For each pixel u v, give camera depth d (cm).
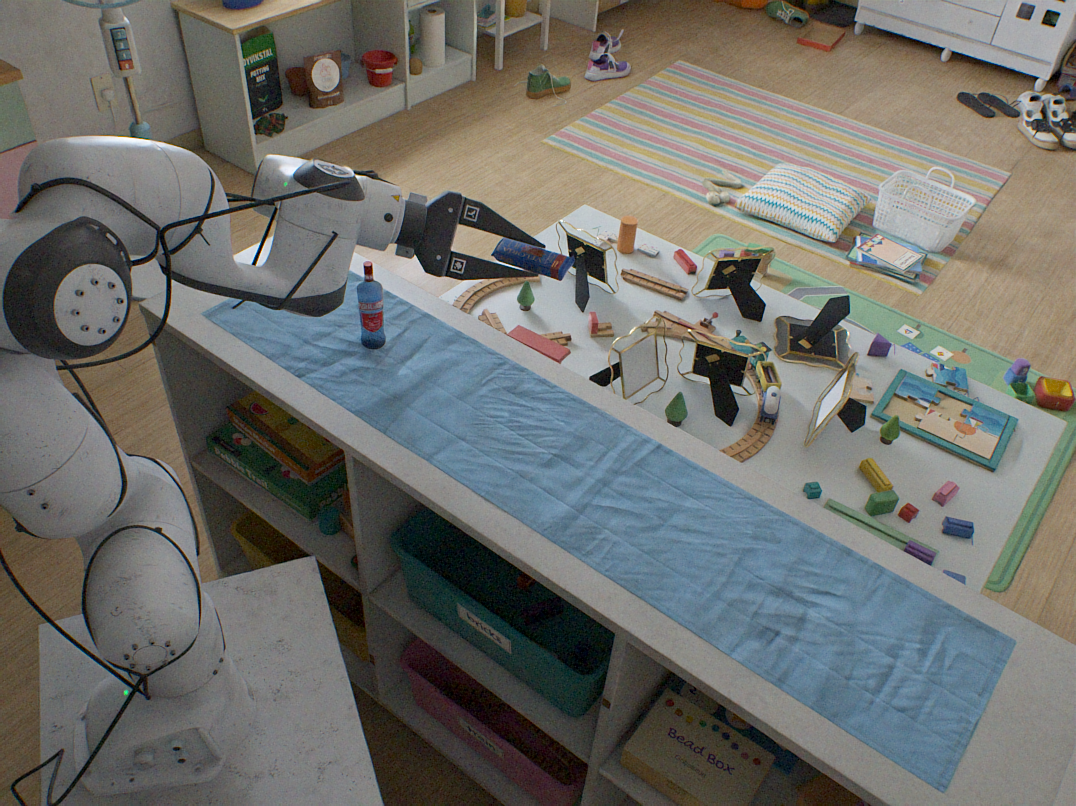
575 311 200.1
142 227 84.3
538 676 144.6
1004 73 470.6
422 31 390.8
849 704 109.7
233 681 116.0
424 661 182.4
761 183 347.8
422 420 140.3
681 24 489.3
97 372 261.2
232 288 100.3
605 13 493.7
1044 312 314.7
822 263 327.7
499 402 144.5
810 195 342.9
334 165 112.8
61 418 81.1
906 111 427.7
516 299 201.8
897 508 163.8
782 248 333.1
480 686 188.2
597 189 355.3
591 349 190.9
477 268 126.9
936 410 183.4
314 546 167.9
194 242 90.6
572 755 177.1
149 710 109.6
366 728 188.6
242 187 339.3
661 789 137.7
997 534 160.8
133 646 88.6
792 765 142.3
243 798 113.9
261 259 168.5
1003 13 445.1
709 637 115.3
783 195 340.5
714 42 473.8
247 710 120.0
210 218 90.6
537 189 352.2
